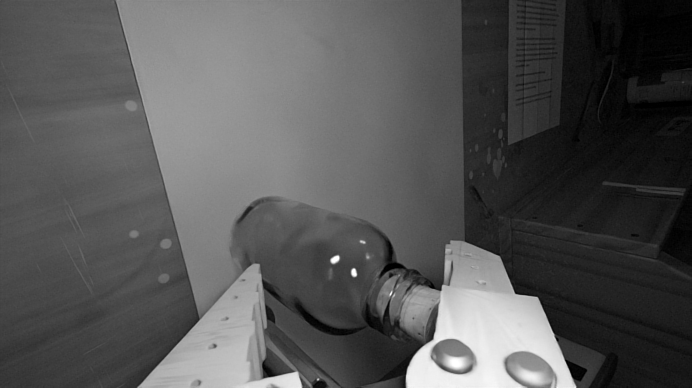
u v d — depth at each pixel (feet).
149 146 0.412
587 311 0.935
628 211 0.910
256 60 0.474
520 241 1.014
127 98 0.391
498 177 1.006
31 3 0.330
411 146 0.716
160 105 0.406
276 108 0.504
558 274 0.960
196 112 0.433
